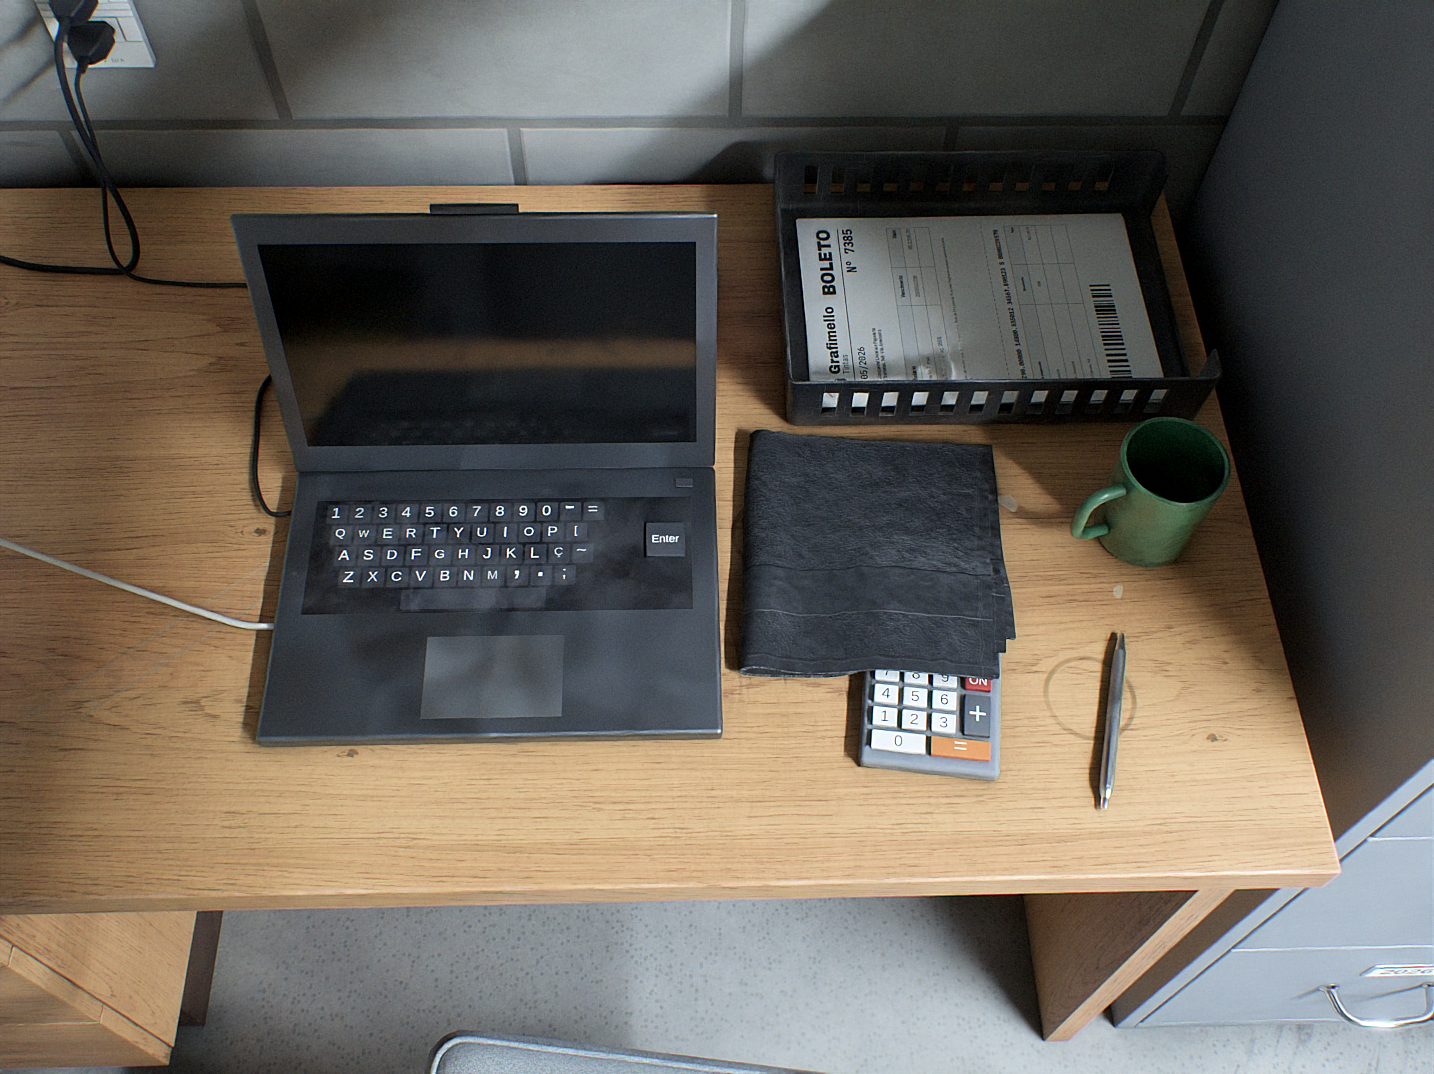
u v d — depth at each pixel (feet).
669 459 3.608
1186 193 4.448
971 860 3.160
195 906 3.146
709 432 3.550
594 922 5.532
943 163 4.063
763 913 5.563
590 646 3.364
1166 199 4.469
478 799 3.213
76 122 3.671
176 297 3.972
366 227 3.112
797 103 4.093
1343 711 3.462
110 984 4.434
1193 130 4.223
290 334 3.303
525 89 4.022
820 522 3.556
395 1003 5.357
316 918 5.520
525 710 3.273
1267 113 3.860
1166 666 3.423
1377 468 3.278
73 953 4.169
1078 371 3.867
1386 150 3.217
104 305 3.952
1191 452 3.481
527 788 3.229
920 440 3.761
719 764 3.269
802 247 4.087
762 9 3.809
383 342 3.327
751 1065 3.861
